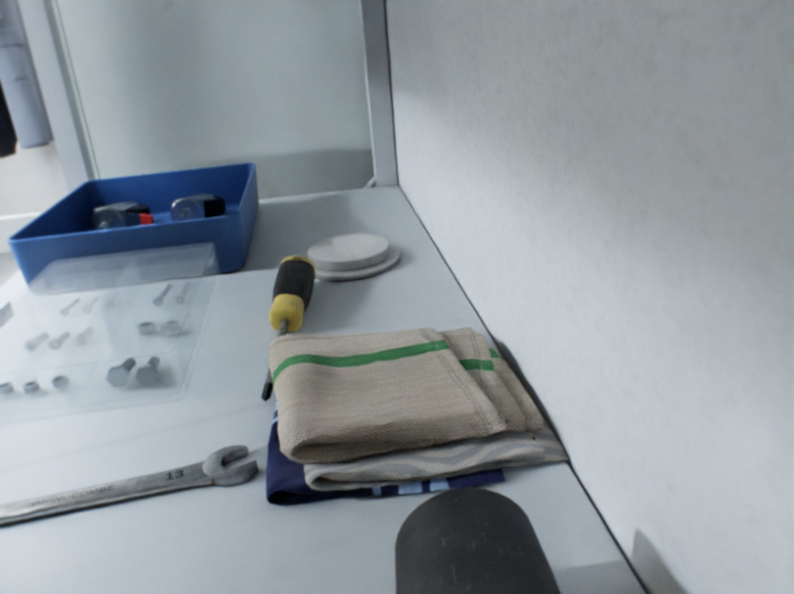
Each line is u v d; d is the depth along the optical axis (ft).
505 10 1.155
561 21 0.913
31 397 1.444
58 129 2.727
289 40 2.967
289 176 3.212
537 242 1.145
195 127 3.055
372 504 1.048
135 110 2.986
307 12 2.932
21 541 1.019
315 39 2.982
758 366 0.573
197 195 2.642
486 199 1.463
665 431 0.761
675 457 0.744
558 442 1.149
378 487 1.063
